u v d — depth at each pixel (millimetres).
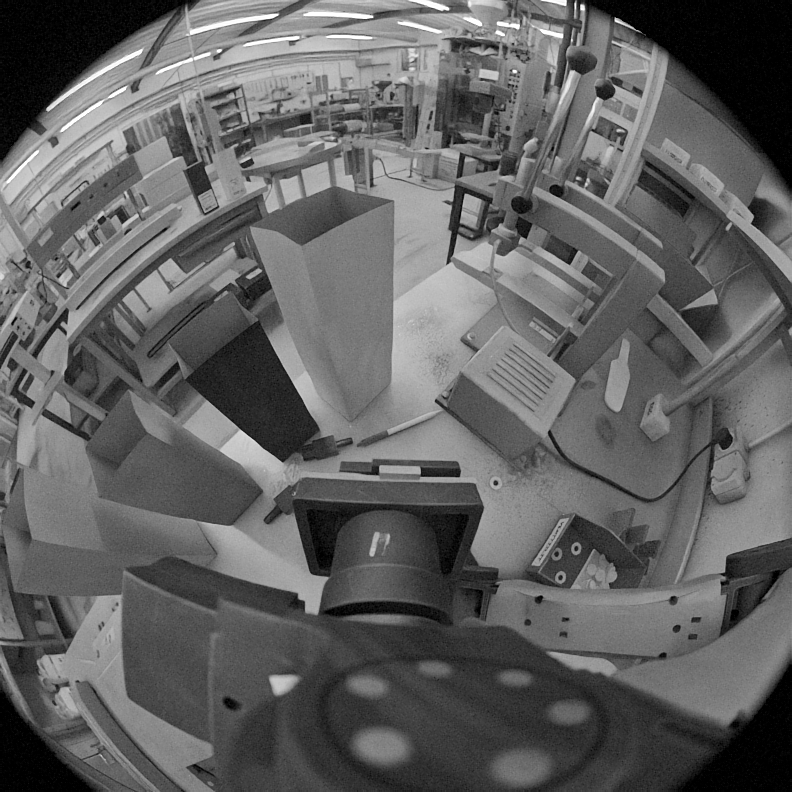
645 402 452
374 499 137
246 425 282
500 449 397
